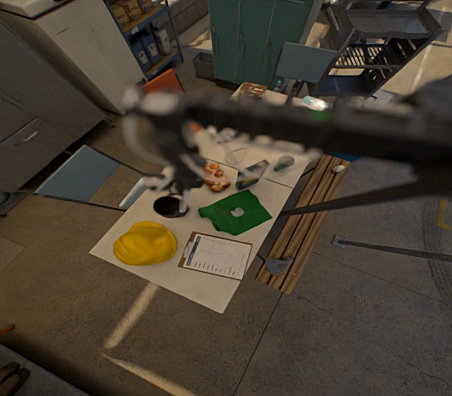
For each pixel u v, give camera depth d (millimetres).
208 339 1035
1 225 1266
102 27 1105
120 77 1382
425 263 1207
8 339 1023
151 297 1111
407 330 1064
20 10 829
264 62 1379
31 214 1298
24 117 1028
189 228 549
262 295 1123
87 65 1152
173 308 1091
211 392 950
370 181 1435
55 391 857
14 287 1122
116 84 1386
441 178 159
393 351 1025
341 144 156
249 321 1071
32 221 1279
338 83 1160
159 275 499
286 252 801
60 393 854
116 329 1048
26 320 1058
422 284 1158
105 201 1343
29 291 1115
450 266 1202
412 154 150
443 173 158
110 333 1040
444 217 1330
